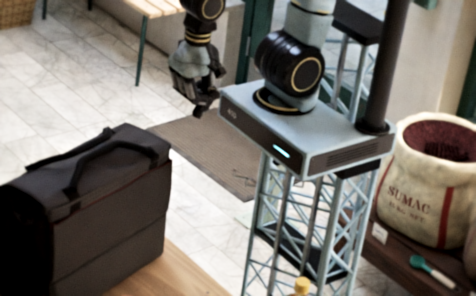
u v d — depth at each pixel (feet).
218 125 16.094
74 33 18.465
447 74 13.183
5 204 7.461
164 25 18.035
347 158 8.133
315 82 8.319
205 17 7.390
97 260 7.862
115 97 16.554
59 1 19.624
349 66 18.622
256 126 8.262
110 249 7.968
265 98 8.518
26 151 14.820
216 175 14.808
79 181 7.474
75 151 7.568
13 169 14.370
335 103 8.533
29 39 18.035
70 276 7.647
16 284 7.737
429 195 11.889
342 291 12.844
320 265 9.165
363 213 9.088
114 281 8.135
